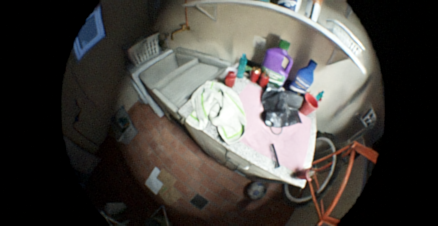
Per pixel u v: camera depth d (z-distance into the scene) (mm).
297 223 339
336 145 321
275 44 470
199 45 807
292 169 296
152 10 670
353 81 210
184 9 558
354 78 195
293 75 527
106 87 768
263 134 391
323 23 186
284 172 294
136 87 918
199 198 853
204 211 712
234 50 669
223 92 475
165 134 1246
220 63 755
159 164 993
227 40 636
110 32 416
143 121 1316
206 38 713
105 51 510
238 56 668
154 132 1240
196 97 456
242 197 846
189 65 784
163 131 1268
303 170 247
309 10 155
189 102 465
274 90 492
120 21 446
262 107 472
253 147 358
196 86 637
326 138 470
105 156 770
